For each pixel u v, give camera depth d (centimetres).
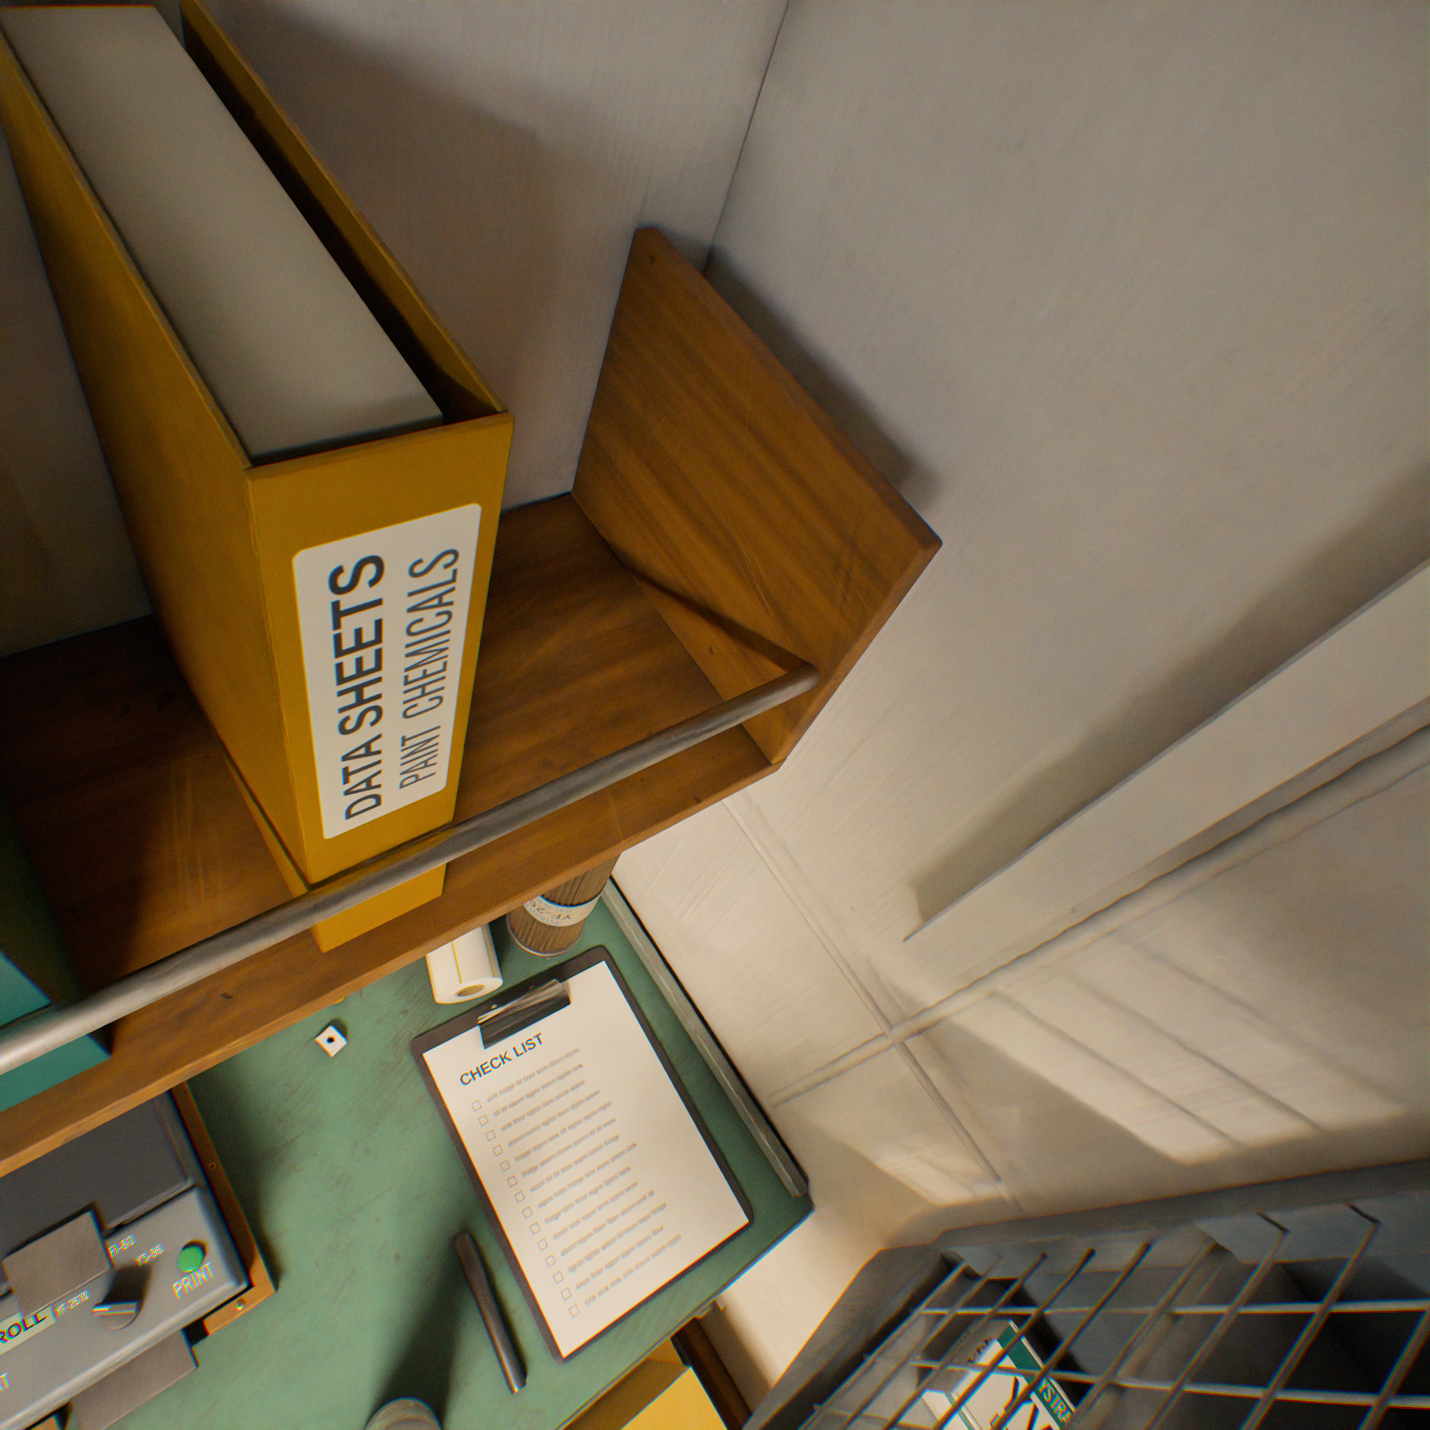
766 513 48.8
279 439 20.6
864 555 44.2
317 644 24.7
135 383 26.2
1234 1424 42.3
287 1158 81.9
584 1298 82.2
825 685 50.3
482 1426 75.7
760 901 79.1
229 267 23.2
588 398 58.8
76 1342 65.0
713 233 53.4
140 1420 70.0
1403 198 28.8
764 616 52.3
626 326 52.5
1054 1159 60.4
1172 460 37.9
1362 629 30.1
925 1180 74.3
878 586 44.2
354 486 20.8
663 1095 93.6
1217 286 34.1
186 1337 71.6
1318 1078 42.8
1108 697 44.5
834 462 43.5
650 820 53.0
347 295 23.9
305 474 19.7
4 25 26.1
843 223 46.5
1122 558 41.2
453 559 25.2
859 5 41.3
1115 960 50.1
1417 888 36.3
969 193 40.5
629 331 52.4
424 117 38.3
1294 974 41.9
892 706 57.0
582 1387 79.0
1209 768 36.3
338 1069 86.9
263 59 33.2
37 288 35.0
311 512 20.7
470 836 39.7
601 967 98.9
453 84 37.9
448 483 22.6
